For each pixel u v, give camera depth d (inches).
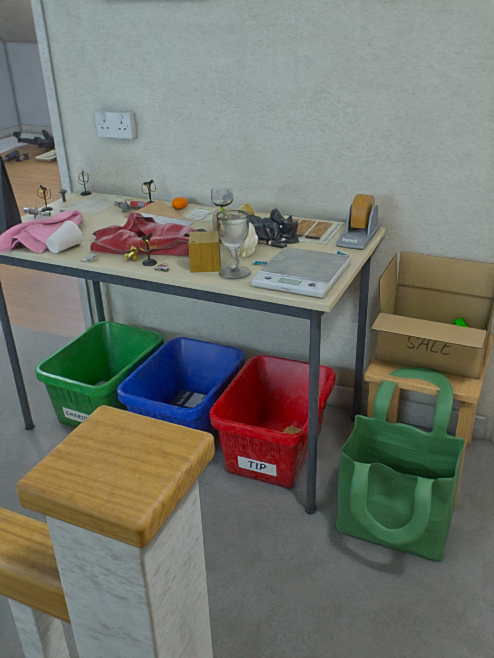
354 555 73.45
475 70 70.56
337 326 92.22
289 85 79.62
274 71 79.61
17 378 91.03
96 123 92.04
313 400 71.18
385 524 72.16
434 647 63.35
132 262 74.30
